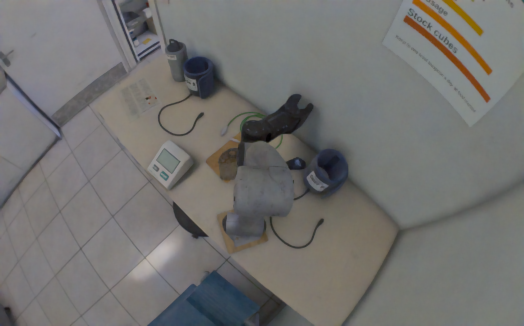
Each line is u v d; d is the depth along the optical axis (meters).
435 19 0.199
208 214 0.733
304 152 0.818
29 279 1.202
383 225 0.669
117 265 1.321
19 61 1.100
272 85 0.743
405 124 0.420
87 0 1.217
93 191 1.568
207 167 0.807
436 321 0.201
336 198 0.732
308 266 0.637
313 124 0.723
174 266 1.324
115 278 1.278
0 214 1.455
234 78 0.884
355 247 0.647
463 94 0.231
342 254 0.642
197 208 0.743
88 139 1.784
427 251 0.422
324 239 0.672
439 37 0.216
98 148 1.737
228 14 0.623
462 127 0.270
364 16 0.329
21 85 1.243
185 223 0.971
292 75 0.635
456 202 0.365
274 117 0.565
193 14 0.739
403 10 0.246
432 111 0.330
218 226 0.714
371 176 0.648
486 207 0.242
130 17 1.943
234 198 0.264
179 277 1.291
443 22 0.187
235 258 0.665
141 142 0.865
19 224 1.423
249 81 0.825
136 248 1.378
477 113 0.215
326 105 0.614
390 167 0.550
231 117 0.898
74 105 1.846
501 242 0.132
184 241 1.399
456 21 0.160
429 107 0.332
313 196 0.742
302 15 0.448
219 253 1.358
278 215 0.268
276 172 0.268
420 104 0.350
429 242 0.439
